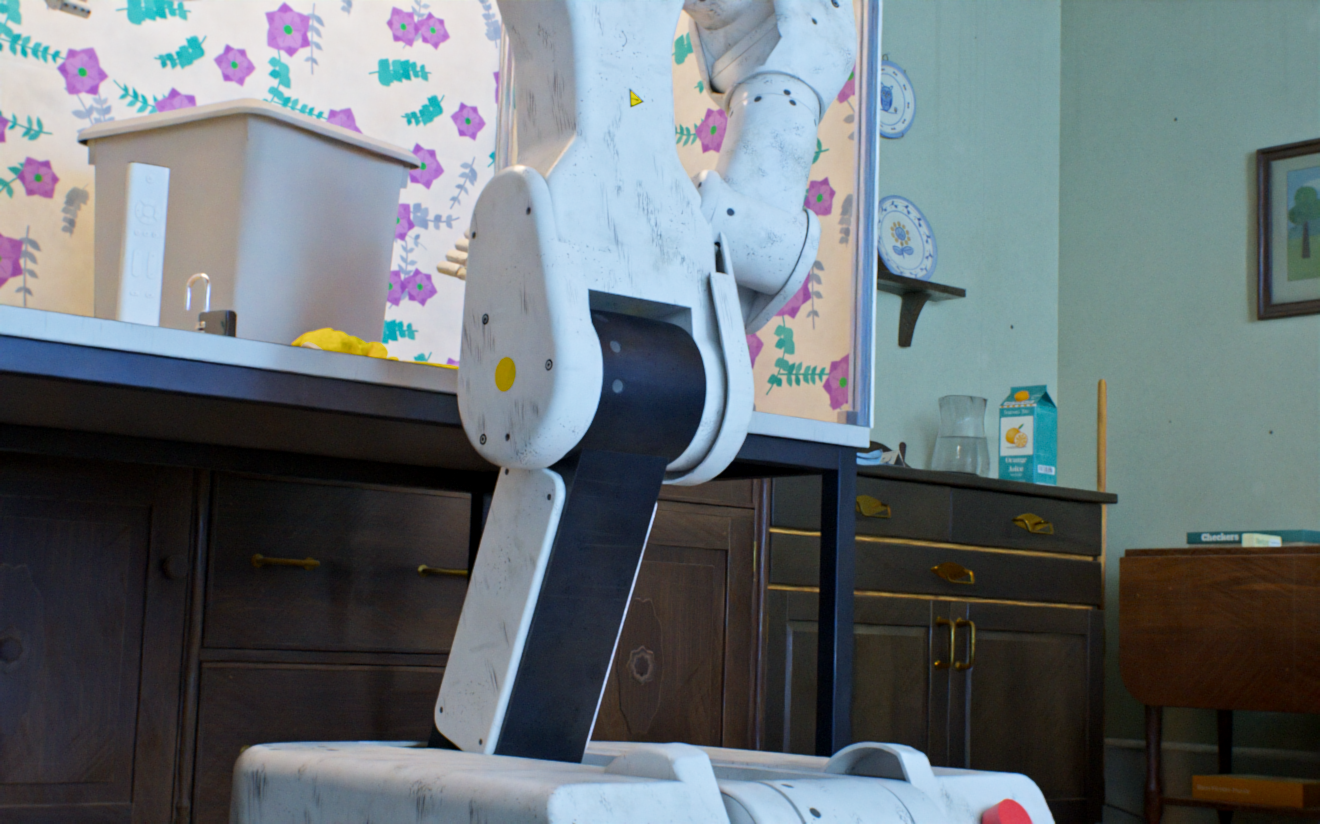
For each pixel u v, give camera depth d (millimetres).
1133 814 4755
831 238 2519
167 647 2921
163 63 2707
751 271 1836
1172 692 4323
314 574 3093
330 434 2486
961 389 4932
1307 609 4103
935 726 4075
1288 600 4138
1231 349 4802
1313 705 4069
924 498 4105
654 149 1782
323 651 3130
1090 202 5169
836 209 2518
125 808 2860
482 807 1395
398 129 2951
